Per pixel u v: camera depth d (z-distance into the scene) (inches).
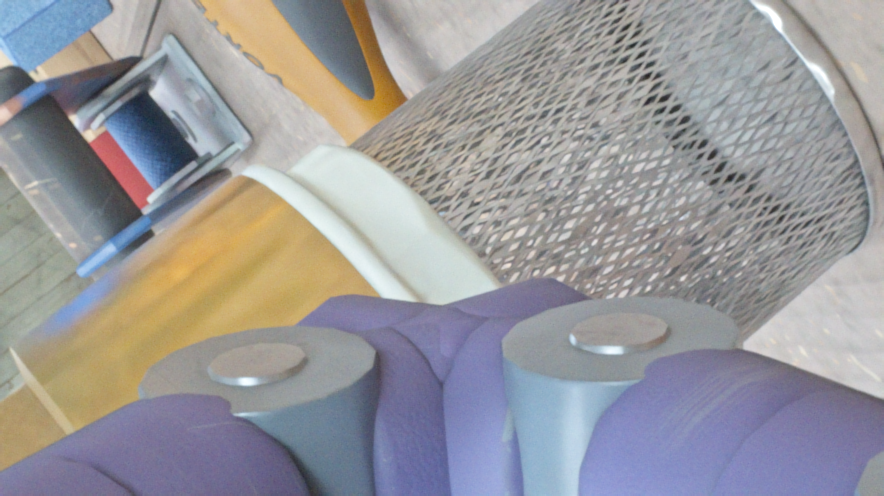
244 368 5.53
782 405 4.88
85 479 4.83
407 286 8.34
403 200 8.58
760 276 9.10
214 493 4.97
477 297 6.14
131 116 23.27
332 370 5.49
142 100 23.37
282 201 8.58
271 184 8.76
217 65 21.68
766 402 4.87
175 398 5.33
